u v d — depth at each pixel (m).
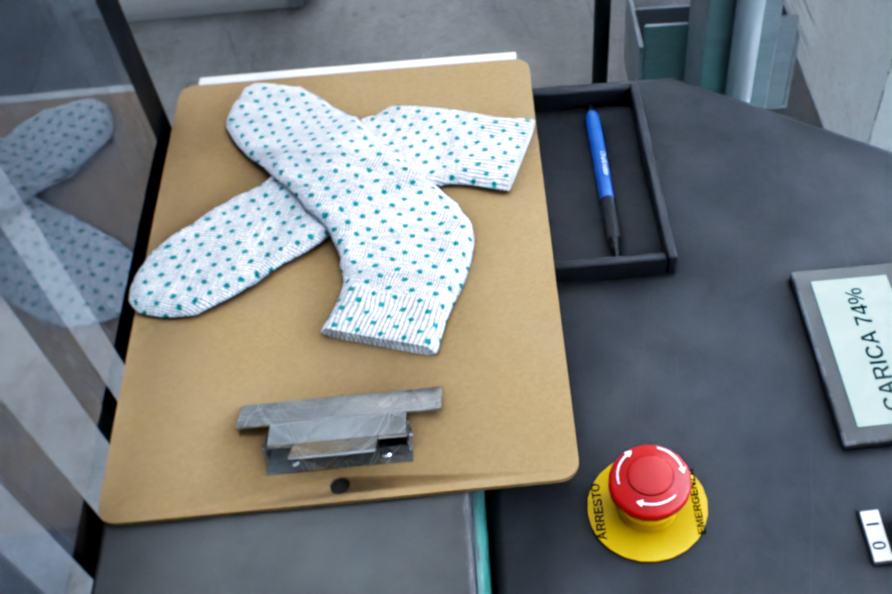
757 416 0.535
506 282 0.551
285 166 0.583
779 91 0.908
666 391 0.544
